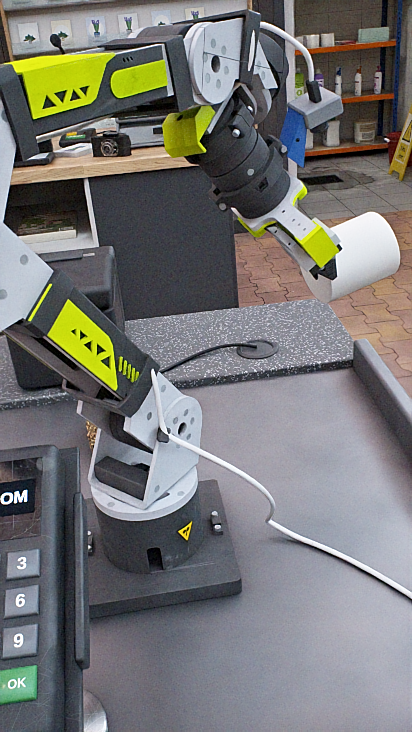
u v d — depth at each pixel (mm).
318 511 658
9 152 367
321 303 1077
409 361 2684
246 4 3748
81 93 397
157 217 2191
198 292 2328
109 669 518
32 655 337
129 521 555
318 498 675
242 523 652
